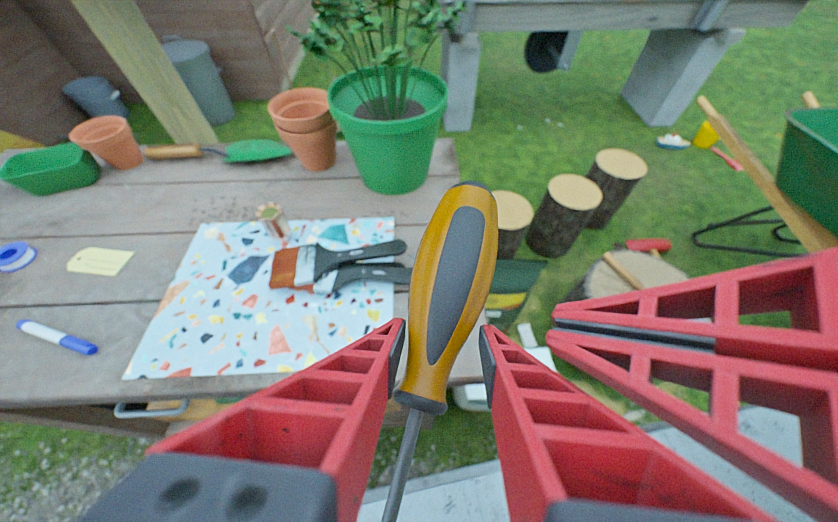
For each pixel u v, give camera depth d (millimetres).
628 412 1140
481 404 991
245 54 2252
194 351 412
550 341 81
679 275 1105
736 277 63
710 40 1844
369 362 86
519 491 57
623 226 1702
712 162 2045
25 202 585
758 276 61
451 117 2172
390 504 89
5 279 482
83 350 401
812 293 57
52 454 1064
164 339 422
